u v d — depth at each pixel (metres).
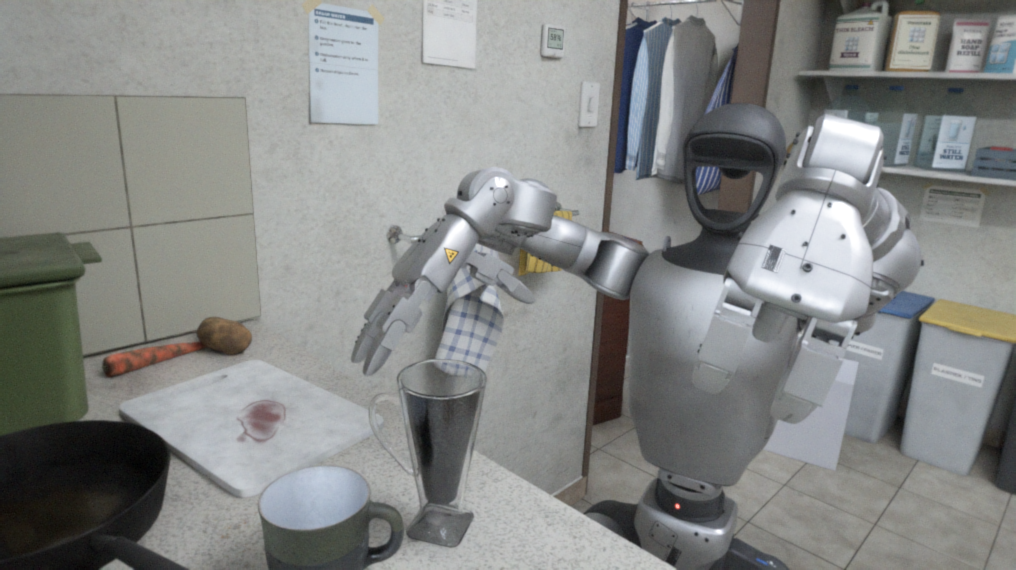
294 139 1.169
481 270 0.649
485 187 0.630
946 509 2.189
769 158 0.718
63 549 0.528
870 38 2.508
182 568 0.480
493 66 1.474
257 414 0.825
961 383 2.327
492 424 1.764
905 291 2.687
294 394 0.885
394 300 0.602
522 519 0.661
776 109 2.632
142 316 1.040
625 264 0.847
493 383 1.728
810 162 0.433
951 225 2.592
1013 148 2.406
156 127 0.991
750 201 2.632
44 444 0.701
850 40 2.569
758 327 0.497
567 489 2.106
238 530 0.627
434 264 0.596
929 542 2.018
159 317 1.058
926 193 2.632
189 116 1.022
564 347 1.927
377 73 1.259
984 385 2.277
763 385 0.772
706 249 0.806
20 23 0.851
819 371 0.404
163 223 1.031
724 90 2.643
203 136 1.044
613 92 1.813
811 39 2.731
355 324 1.359
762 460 2.455
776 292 0.401
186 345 1.023
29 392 0.763
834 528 2.072
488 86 1.477
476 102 1.462
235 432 0.782
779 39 2.508
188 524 0.632
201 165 1.053
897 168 2.478
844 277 0.396
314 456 0.739
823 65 2.825
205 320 1.033
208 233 1.086
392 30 1.264
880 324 2.481
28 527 0.610
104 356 1.005
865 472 2.397
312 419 0.820
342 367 1.360
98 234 0.967
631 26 3.010
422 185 1.404
